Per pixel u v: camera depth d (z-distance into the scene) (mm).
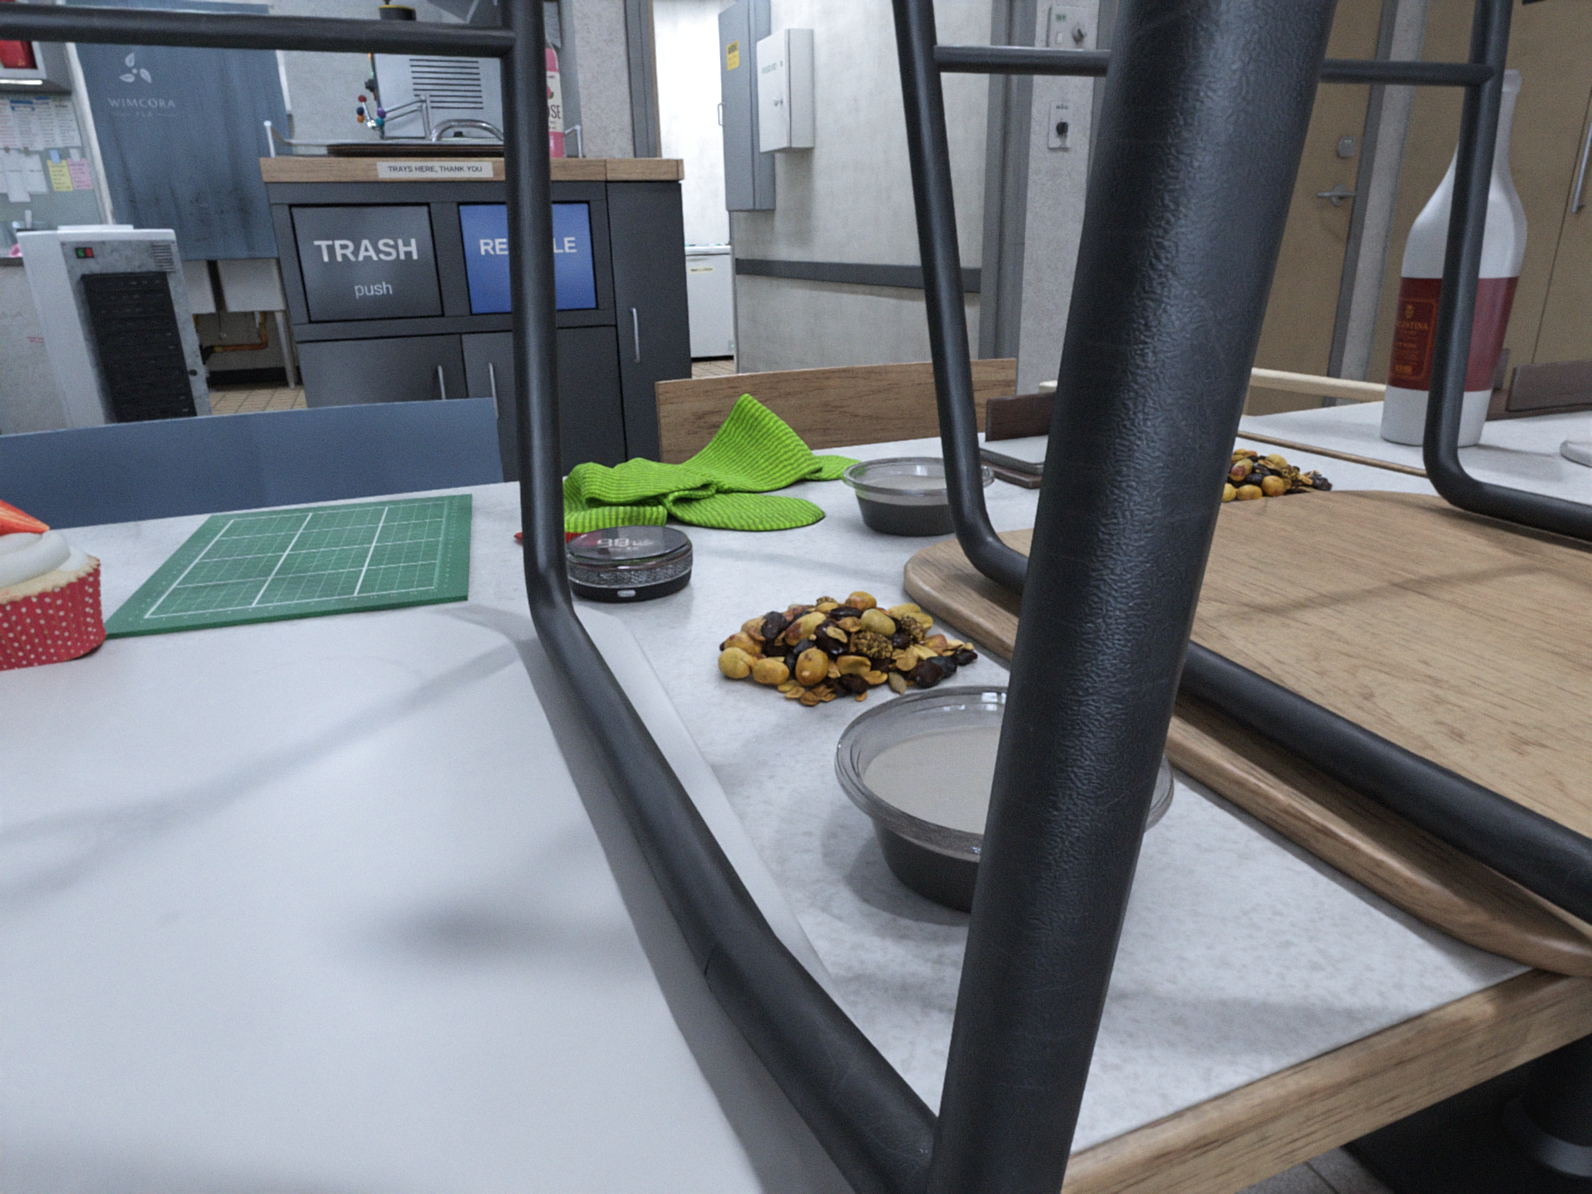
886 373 1099
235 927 267
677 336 2121
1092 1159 210
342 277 1868
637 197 2009
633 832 291
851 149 3793
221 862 295
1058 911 122
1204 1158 219
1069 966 124
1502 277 792
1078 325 104
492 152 1984
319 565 597
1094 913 122
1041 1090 132
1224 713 355
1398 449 843
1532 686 385
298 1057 223
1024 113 2753
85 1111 211
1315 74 92
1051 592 111
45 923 270
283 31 378
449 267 1925
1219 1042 237
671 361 2133
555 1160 197
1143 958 265
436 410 922
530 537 444
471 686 408
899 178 3487
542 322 429
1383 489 720
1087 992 127
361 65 5099
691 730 393
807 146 4079
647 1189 190
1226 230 92
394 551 621
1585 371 968
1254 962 263
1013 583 475
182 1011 238
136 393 3277
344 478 920
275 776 342
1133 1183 212
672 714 380
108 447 838
